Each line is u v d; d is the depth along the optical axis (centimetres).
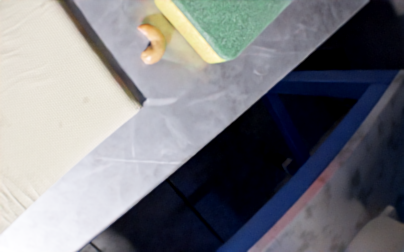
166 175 19.0
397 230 29.6
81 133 16.0
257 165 93.9
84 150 16.2
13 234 15.1
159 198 81.2
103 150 17.0
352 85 39.4
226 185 90.0
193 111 19.1
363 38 64.1
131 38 16.7
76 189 16.6
